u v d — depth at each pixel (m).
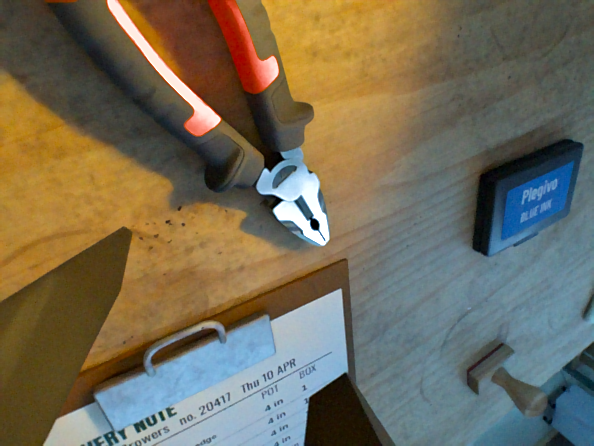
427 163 0.274
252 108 0.186
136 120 0.176
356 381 0.334
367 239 0.275
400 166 0.263
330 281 0.269
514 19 0.260
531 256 0.393
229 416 0.270
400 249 0.296
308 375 0.294
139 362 0.221
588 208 0.414
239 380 0.262
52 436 0.212
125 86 0.149
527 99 0.298
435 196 0.291
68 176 0.172
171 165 0.191
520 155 0.320
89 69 0.160
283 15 0.189
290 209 0.215
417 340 0.354
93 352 0.209
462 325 0.381
